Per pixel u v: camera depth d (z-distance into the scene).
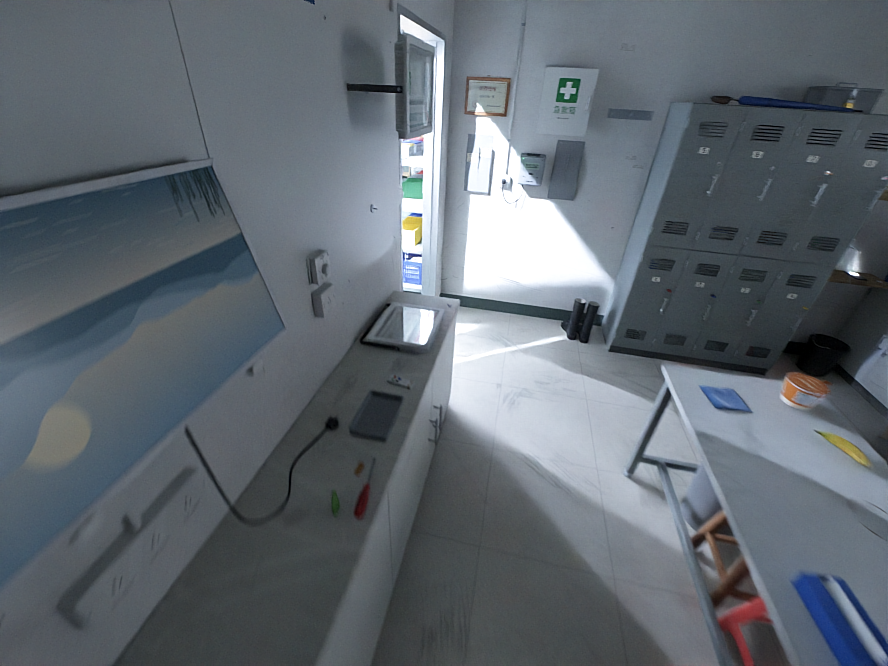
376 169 1.554
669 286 2.766
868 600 0.946
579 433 2.388
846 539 1.083
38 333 0.431
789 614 0.915
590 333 3.417
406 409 1.376
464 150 3.006
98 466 0.480
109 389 0.498
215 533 0.966
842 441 1.367
